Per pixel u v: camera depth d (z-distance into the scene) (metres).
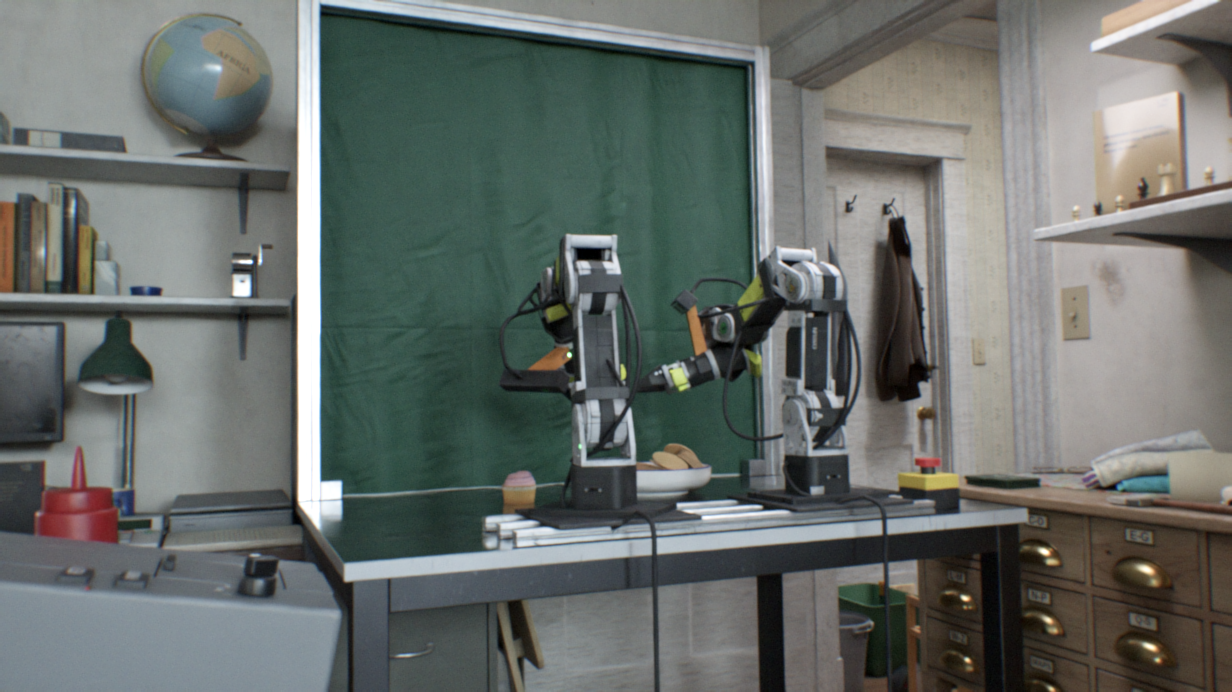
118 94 2.565
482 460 2.013
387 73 1.969
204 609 0.555
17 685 0.519
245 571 0.587
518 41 2.080
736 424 2.231
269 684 0.566
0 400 2.224
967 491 1.747
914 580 4.169
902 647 3.506
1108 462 1.641
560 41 2.093
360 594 1.145
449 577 1.186
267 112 2.706
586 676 2.758
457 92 2.031
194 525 2.138
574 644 2.762
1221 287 1.786
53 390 2.265
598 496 1.324
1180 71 1.864
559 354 1.613
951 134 4.245
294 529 2.116
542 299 1.641
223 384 2.624
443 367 1.995
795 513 1.381
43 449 2.455
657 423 2.155
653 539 1.216
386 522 1.490
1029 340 2.191
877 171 4.213
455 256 2.014
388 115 1.964
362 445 1.903
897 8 2.619
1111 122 1.711
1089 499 1.534
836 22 2.880
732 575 1.335
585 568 1.254
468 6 1.985
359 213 1.927
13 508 1.872
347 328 1.909
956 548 1.484
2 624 0.518
